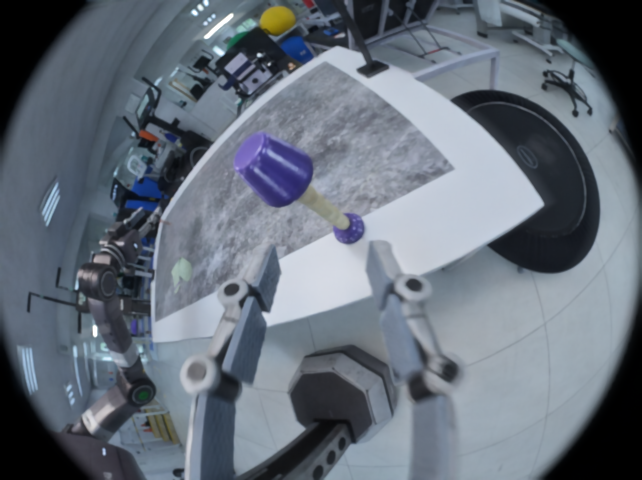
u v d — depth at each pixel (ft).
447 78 2.851
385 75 0.898
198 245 1.512
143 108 3.283
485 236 0.475
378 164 0.770
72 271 5.415
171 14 2.262
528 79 1.404
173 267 1.824
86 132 3.758
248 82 2.676
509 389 1.142
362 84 0.976
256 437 3.016
